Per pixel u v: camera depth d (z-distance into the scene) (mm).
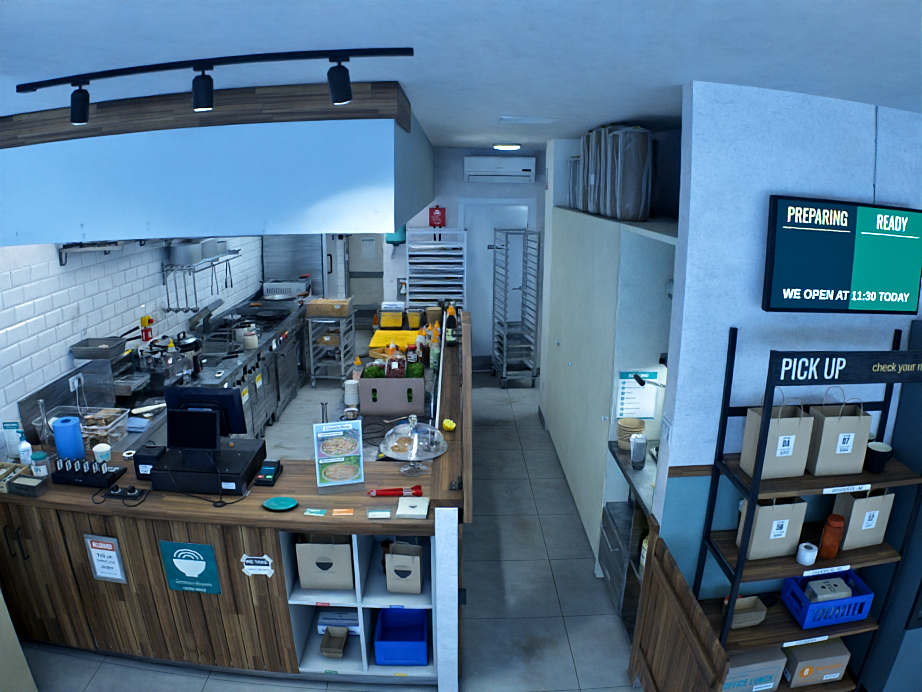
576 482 4559
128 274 4491
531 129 4705
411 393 3957
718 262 2373
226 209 2575
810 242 2240
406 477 3017
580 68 2129
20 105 2215
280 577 2685
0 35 1203
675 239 2496
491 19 1491
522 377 7446
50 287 3445
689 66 1953
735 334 2408
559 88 2618
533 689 2870
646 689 2624
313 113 2478
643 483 3063
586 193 4554
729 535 2588
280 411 6526
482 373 8076
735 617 2452
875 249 2249
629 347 3476
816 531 2562
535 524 4470
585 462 4257
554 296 5664
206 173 2537
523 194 7531
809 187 2309
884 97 2024
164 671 2817
